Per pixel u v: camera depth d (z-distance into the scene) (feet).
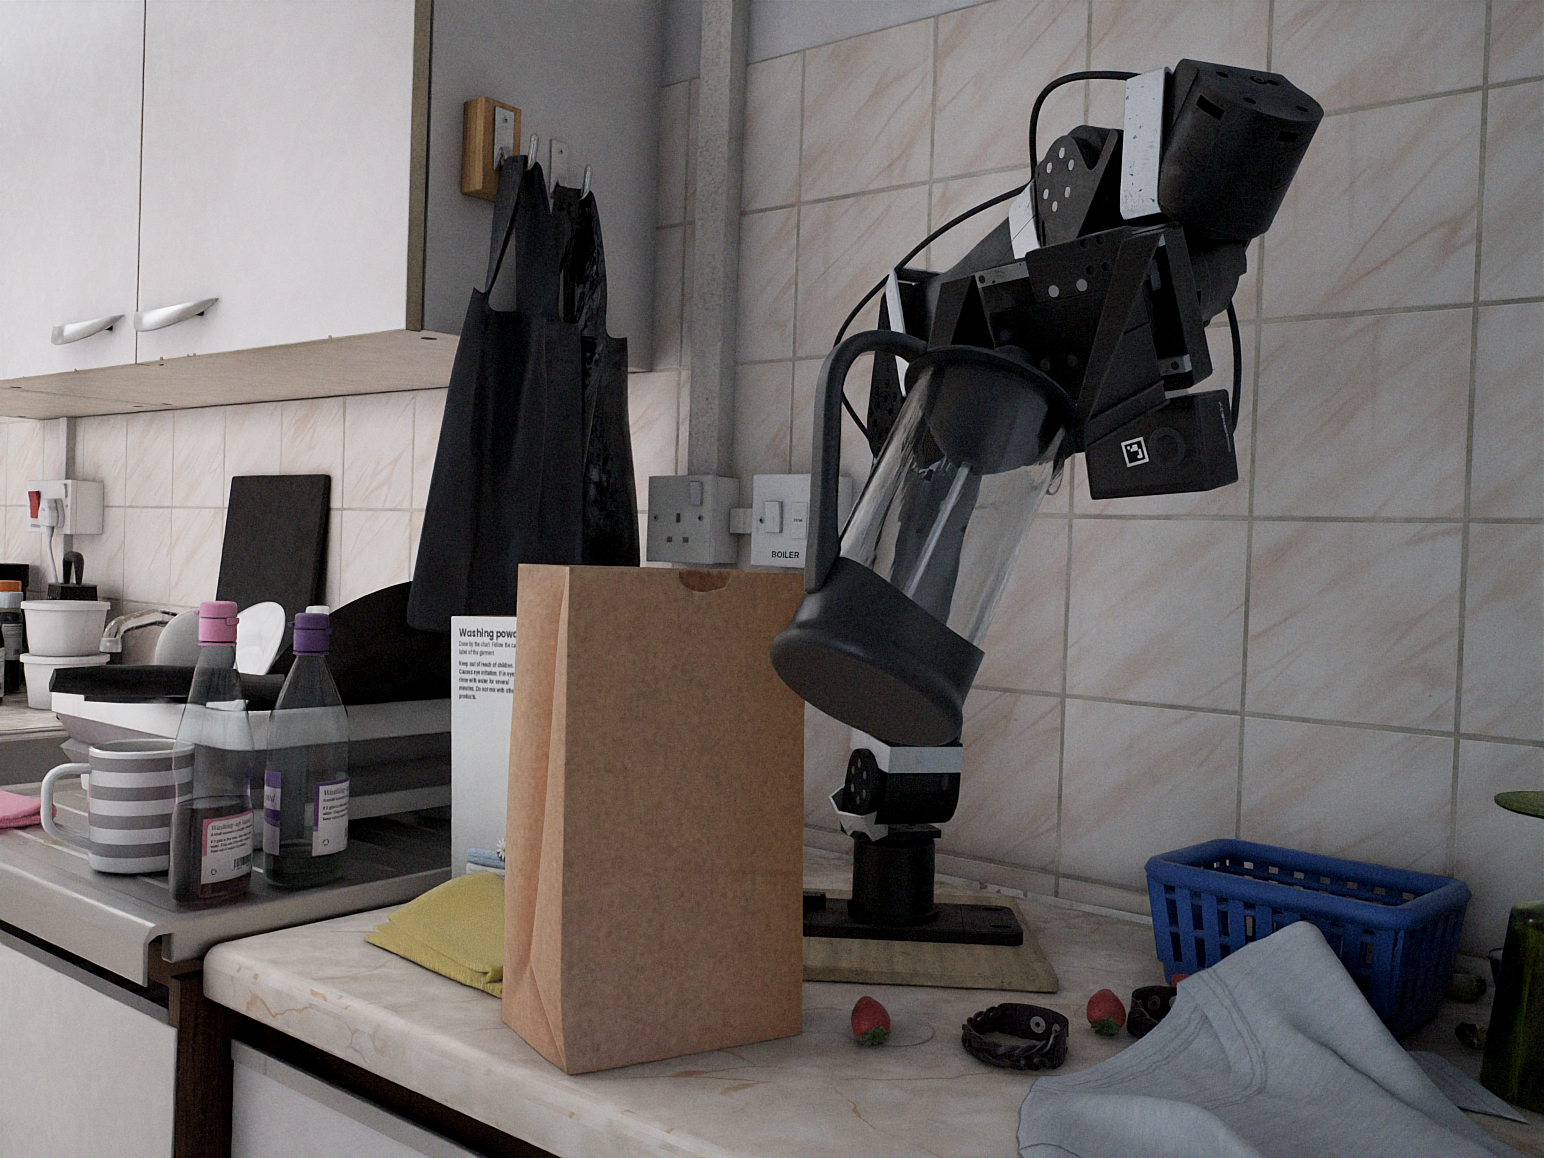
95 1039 3.327
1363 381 3.272
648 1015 2.492
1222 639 3.483
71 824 4.187
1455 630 3.140
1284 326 3.391
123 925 3.090
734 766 2.578
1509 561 3.071
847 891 3.671
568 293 4.405
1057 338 2.061
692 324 4.537
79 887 3.328
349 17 4.156
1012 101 3.879
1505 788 3.073
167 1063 3.104
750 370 4.484
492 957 2.963
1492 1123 2.348
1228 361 3.479
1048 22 3.809
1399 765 3.214
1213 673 3.497
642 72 4.679
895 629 1.637
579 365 4.253
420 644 4.013
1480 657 3.106
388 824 4.349
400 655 4.001
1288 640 3.378
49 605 6.510
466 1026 2.646
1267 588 3.412
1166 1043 2.578
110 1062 3.277
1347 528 3.292
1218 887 2.882
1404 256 3.216
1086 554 3.723
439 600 3.817
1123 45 3.667
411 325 3.985
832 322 4.274
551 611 2.572
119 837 3.557
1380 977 2.672
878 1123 2.259
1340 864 3.079
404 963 3.028
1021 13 3.863
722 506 4.444
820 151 4.309
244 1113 3.128
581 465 4.283
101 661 6.682
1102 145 2.324
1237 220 2.090
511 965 2.606
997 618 3.895
